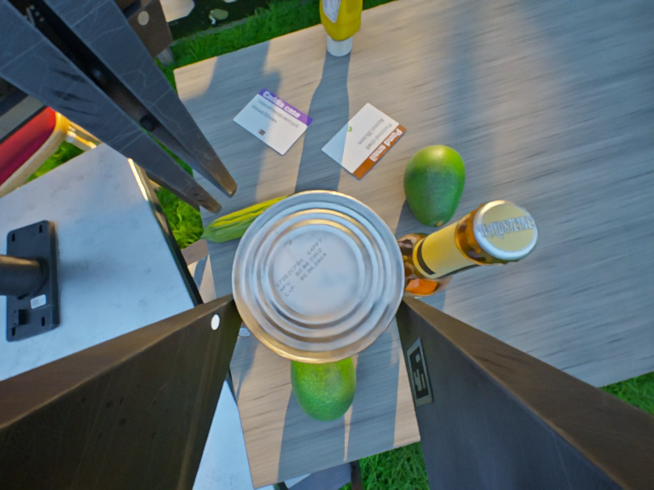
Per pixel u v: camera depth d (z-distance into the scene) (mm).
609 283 294
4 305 399
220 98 403
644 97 346
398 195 340
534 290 299
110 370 51
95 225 420
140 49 85
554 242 310
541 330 288
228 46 1397
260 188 359
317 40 415
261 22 1431
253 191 359
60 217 429
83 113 81
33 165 798
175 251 419
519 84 366
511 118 354
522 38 384
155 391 63
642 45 365
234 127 387
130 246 406
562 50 374
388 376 290
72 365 52
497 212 94
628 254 300
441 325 74
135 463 57
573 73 363
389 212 336
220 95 404
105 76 92
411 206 304
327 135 371
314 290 110
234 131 386
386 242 111
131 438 56
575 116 347
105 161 449
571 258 304
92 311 385
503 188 331
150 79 89
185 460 76
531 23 389
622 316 285
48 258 401
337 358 101
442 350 67
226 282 331
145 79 88
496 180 334
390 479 871
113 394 51
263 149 374
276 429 286
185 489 76
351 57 401
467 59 383
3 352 381
